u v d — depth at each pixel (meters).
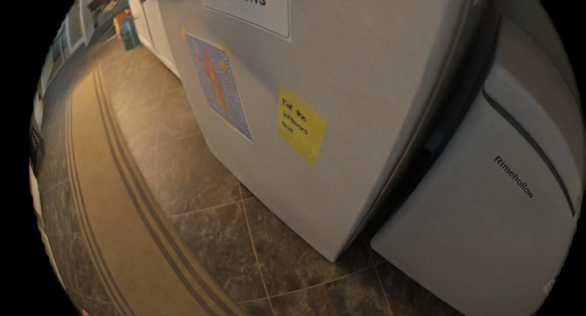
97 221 0.919
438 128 1.092
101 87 1.500
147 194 1.035
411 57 0.195
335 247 0.710
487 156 0.331
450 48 0.184
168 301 0.776
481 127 0.313
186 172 1.113
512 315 0.435
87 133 1.235
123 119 1.296
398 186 1.099
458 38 0.203
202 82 0.614
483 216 0.404
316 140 0.401
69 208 0.921
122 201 1.001
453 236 0.514
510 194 0.323
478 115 0.310
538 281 0.294
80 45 2.331
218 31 0.391
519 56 0.268
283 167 0.579
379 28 0.198
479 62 0.725
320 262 0.921
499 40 0.293
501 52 0.258
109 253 0.840
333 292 0.856
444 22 0.150
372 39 0.212
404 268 0.823
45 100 1.646
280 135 0.481
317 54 0.276
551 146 0.204
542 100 0.209
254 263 0.911
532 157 0.251
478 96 0.304
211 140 0.964
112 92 1.453
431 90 0.215
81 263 0.754
